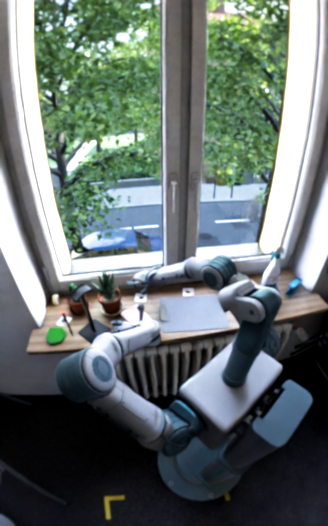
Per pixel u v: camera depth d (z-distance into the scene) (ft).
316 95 2.763
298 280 4.085
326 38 2.157
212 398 1.714
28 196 2.961
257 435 1.419
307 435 4.106
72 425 4.457
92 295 4.154
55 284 3.907
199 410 1.669
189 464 3.528
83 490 3.308
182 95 2.631
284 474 3.482
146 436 1.419
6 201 2.733
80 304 3.613
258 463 3.766
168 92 2.529
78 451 3.984
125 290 4.275
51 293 4.094
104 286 3.526
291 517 2.689
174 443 1.476
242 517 2.871
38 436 4.128
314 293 4.138
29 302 3.234
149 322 2.430
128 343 1.828
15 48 1.879
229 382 1.783
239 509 3.017
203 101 2.651
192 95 2.589
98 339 1.644
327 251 3.637
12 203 2.907
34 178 2.910
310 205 3.926
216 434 1.621
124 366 4.472
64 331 3.383
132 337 1.913
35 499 2.963
